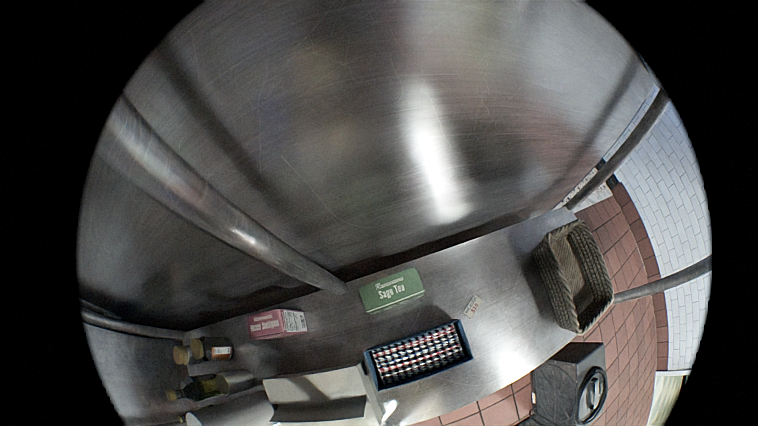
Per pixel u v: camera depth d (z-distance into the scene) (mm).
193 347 314
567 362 369
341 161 210
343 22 66
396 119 177
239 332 469
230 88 76
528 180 387
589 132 226
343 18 62
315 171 209
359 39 85
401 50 102
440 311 463
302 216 277
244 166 155
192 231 184
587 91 124
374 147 206
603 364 300
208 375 382
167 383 287
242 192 184
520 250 496
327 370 392
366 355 391
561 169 369
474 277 483
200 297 372
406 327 457
